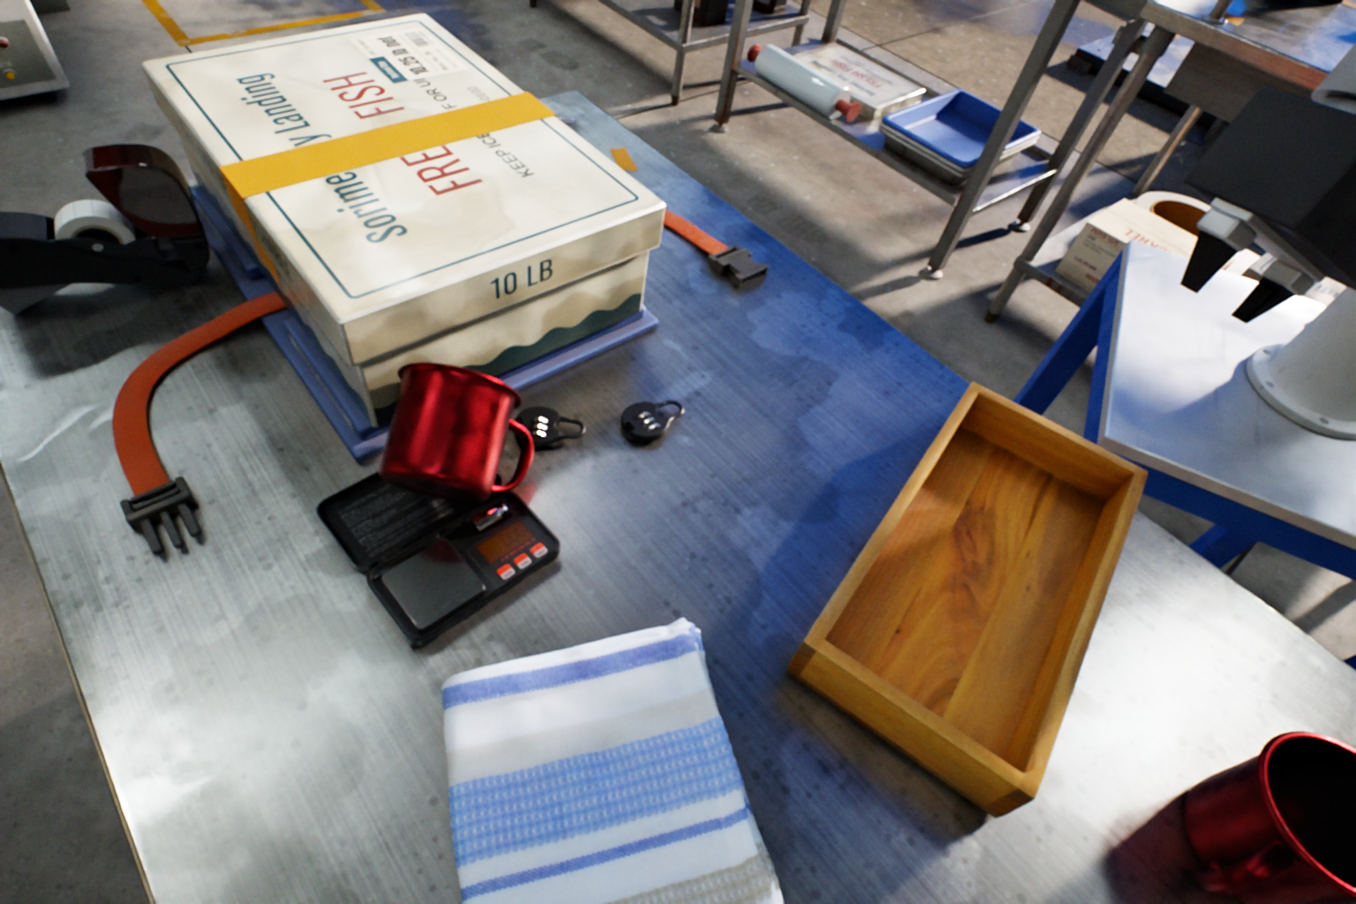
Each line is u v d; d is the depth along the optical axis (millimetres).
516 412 634
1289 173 383
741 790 438
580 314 639
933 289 2277
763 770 467
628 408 640
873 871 437
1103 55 3443
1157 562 606
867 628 527
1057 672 483
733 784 439
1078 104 3266
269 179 567
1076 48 3693
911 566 564
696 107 2866
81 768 1198
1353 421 726
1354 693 548
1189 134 3191
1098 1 1687
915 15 3745
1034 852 454
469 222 560
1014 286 2085
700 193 884
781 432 653
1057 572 575
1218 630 570
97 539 519
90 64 2588
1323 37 1502
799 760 474
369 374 532
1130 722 514
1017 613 548
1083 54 3473
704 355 705
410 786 440
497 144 635
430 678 482
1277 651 564
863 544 586
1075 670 478
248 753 442
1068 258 1958
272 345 654
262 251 616
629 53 3108
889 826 454
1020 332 2187
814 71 2402
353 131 624
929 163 2238
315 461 580
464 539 537
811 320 755
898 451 653
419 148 617
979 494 617
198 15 2910
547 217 575
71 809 1160
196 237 666
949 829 457
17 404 584
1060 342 1023
